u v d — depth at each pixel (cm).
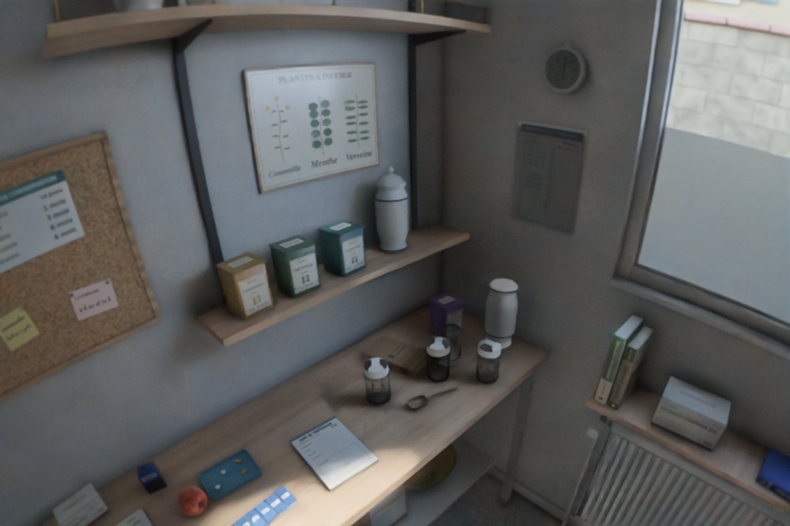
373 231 137.5
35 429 78.2
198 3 58.2
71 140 62.2
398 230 127.2
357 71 104.3
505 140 126.0
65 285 73.1
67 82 57.4
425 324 161.9
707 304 108.7
